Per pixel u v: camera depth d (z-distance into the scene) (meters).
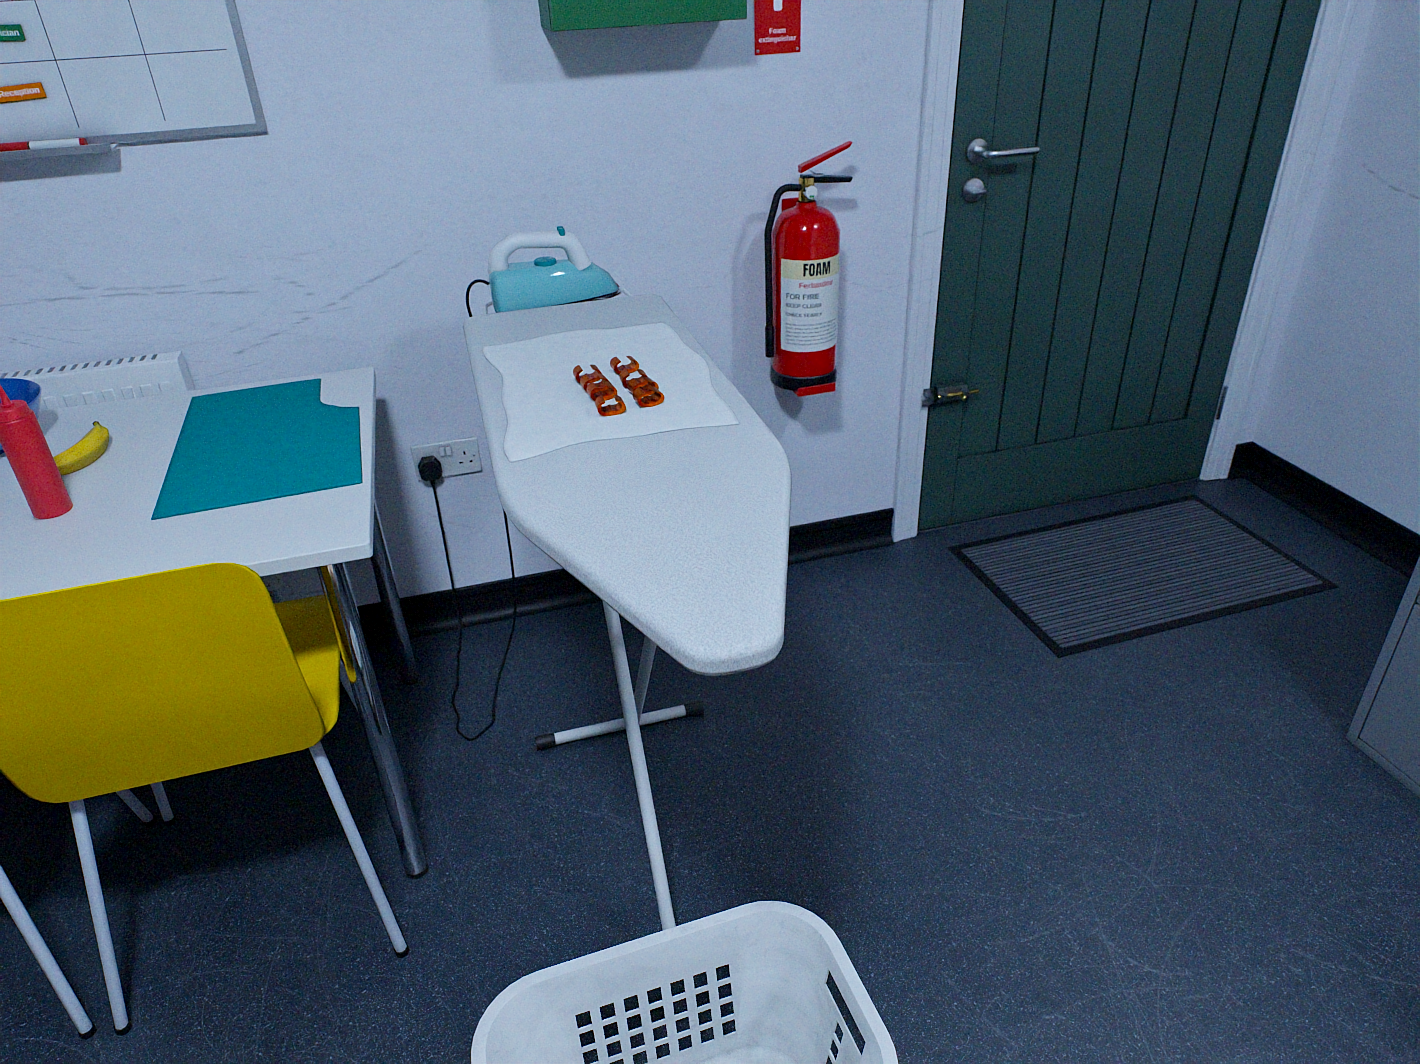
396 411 2.102
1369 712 1.891
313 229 1.880
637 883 1.716
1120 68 2.181
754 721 2.060
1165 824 1.782
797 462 2.452
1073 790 1.861
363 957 1.610
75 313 1.838
